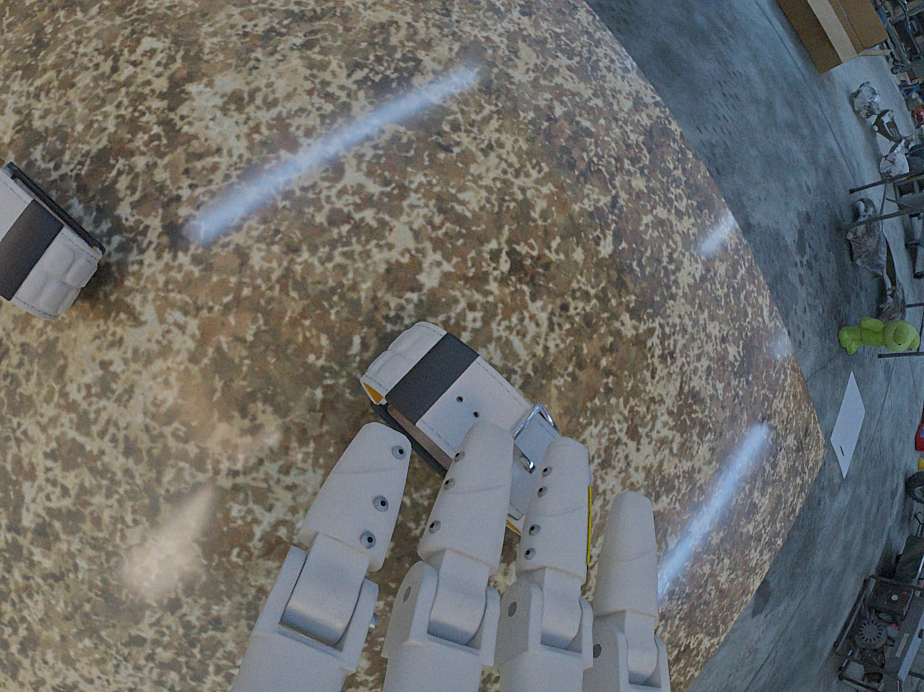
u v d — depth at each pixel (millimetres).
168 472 129
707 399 219
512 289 179
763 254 1454
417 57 172
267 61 149
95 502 118
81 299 121
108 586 116
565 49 203
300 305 150
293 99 152
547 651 60
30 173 114
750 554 233
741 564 229
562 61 201
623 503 92
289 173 150
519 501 109
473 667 53
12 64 108
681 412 210
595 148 202
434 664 51
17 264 76
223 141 142
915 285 2504
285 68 151
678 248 218
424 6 175
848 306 1785
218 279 140
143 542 123
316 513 62
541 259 185
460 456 82
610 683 61
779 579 1431
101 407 122
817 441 271
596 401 190
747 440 233
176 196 135
